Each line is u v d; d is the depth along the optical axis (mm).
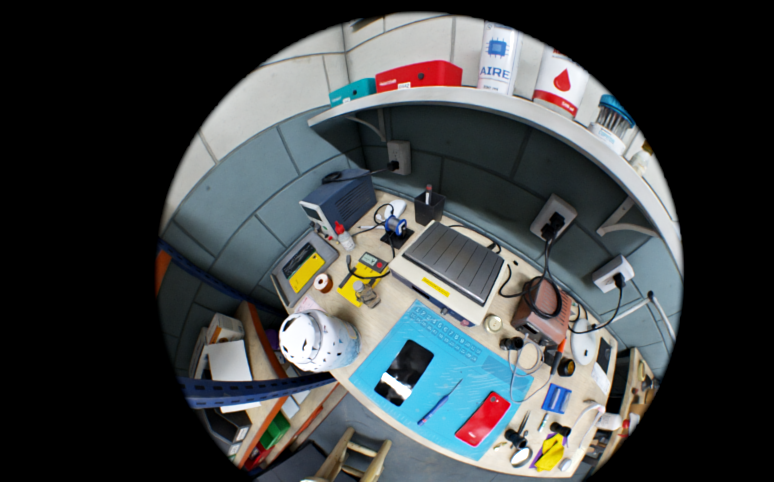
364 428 680
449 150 310
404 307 360
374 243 456
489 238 462
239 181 163
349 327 287
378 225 468
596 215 170
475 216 440
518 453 151
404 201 524
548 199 242
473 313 286
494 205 366
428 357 294
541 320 252
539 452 134
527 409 219
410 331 329
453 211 482
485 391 256
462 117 215
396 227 398
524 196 286
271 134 160
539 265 402
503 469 131
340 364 229
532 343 299
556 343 235
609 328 268
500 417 212
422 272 331
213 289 187
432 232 367
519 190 284
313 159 328
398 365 285
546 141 153
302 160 299
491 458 160
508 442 178
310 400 439
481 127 214
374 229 486
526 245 386
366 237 469
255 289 358
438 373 283
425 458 561
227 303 249
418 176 444
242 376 168
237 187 167
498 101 73
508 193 310
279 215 341
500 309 354
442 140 294
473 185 359
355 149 428
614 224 128
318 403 439
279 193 301
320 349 181
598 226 179
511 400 237
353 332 291
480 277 307
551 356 274
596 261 228
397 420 228
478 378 273
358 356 298
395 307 360
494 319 320
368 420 718
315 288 348
